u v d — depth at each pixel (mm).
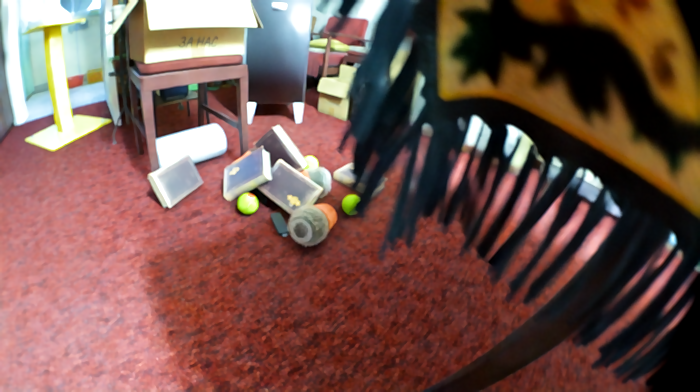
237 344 473
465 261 730
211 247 709
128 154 1130
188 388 367
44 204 714
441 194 134
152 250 659
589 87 55
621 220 51
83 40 2693
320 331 523
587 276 63
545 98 75
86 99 2032
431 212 142
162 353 417
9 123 1241
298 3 1318
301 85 1569
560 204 75
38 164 943
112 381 327
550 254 744
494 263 103
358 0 84
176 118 1612
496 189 103
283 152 941
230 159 1178
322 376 430
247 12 785
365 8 2119
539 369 380
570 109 64
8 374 212
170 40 691
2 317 311
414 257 744
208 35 774
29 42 2064
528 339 189
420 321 549
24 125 1397
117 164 1038
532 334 186
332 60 1980
